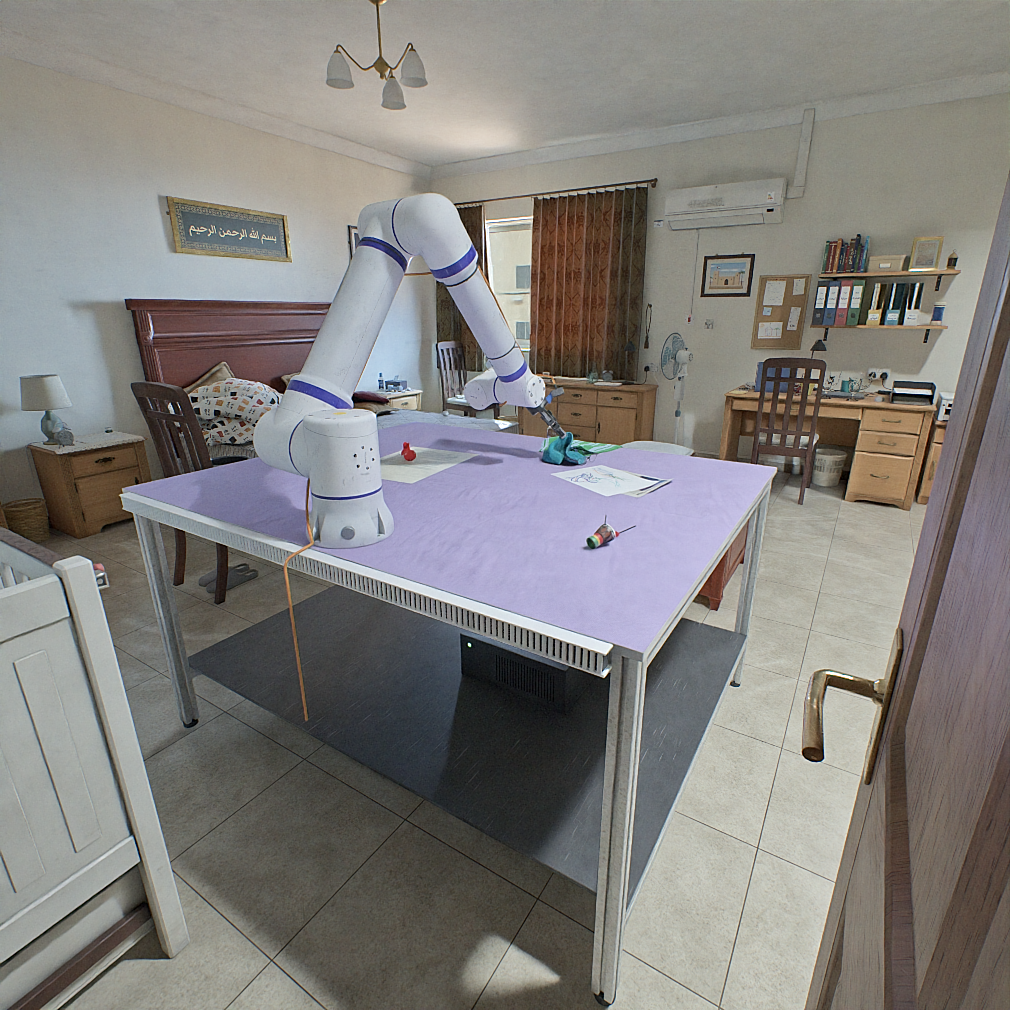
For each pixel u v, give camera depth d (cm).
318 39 325.3
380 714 166.1
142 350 400.0
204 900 137.3
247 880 142.2
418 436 239.5
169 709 203.5
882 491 413.2
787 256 462.8
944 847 26.6
